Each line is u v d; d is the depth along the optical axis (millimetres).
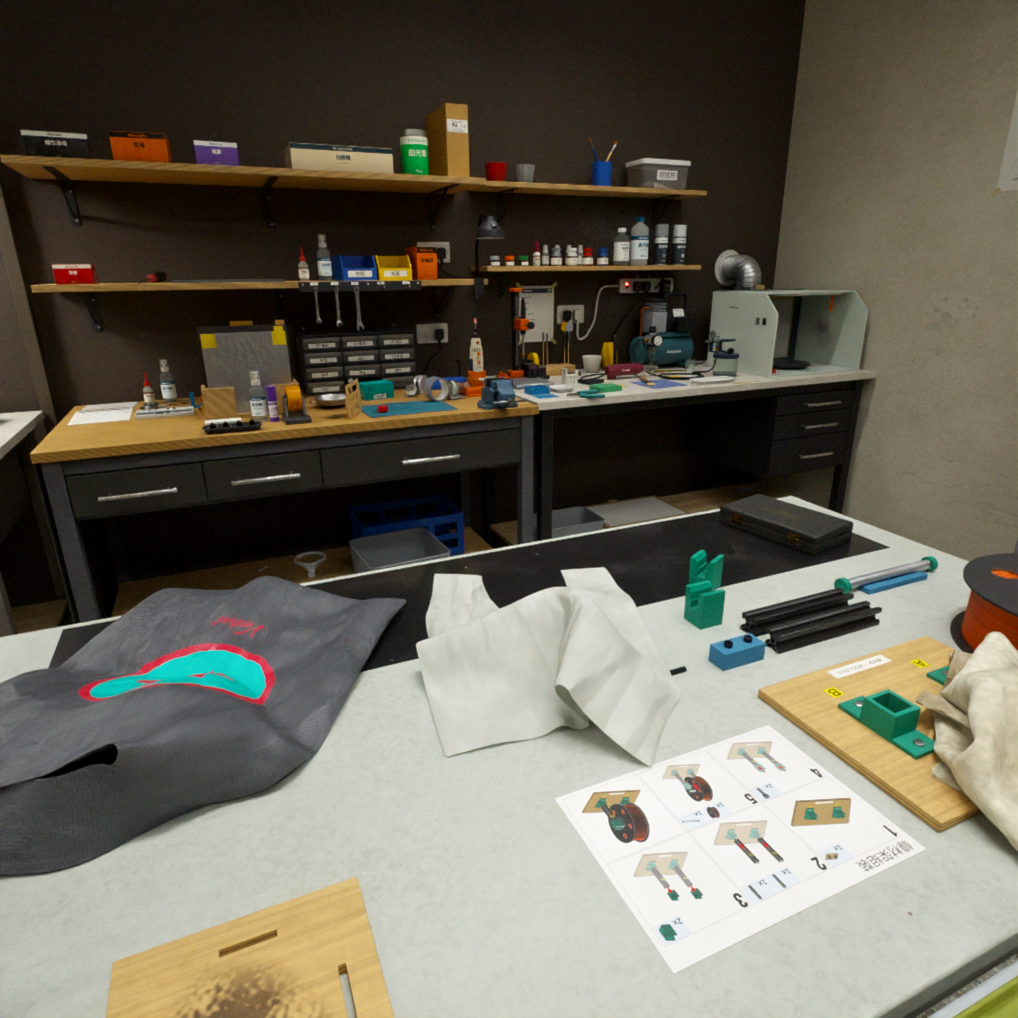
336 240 2258
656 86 2550
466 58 2252
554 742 541
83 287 1767
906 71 2368
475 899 406
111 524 2182
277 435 1734
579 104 2452
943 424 2428
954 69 2223
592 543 935
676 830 454
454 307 2489
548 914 396
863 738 528
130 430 1746
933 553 893
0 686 541
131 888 415
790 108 2815
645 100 2548
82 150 1701
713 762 516
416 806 477
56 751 455
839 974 360
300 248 2221
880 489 2701
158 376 2164
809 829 453
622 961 368
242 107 2040
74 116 1887
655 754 526
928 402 2467
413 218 2336
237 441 1699
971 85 2183
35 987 358
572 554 899
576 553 902
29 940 383
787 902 401
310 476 1813
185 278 2113
